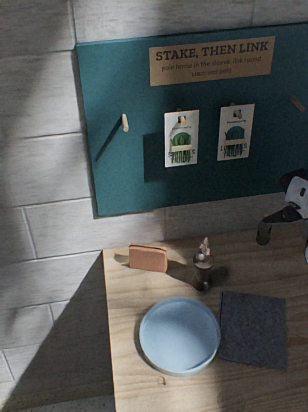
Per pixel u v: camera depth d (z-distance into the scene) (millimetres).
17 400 1977
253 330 1298
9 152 1242
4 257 1470
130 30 1093
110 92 1166
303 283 1411
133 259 1427
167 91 1189
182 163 1277
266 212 1530
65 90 1159
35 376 1897
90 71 1124
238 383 1205
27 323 1685
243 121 1224
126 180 1342
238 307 1349
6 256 1469
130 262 1440
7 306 1612
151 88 1176
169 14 1084
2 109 1164
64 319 1704
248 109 1204
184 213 1476
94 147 1257
